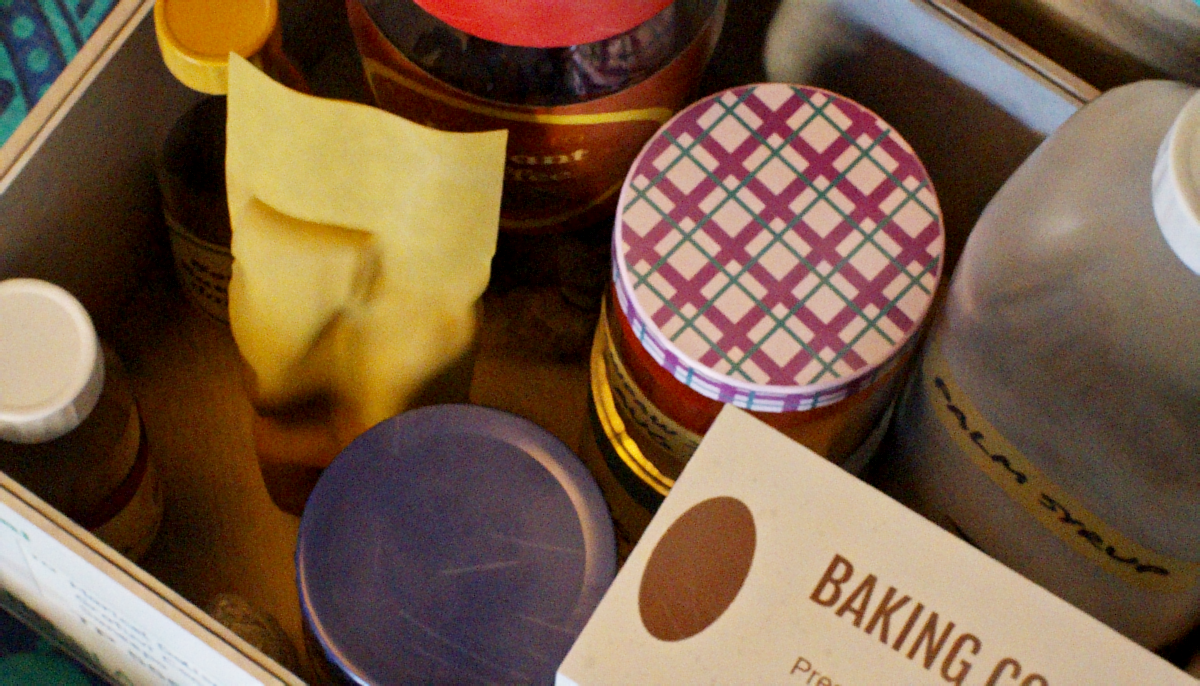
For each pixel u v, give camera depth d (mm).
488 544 750
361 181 752
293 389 803
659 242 743
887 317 739
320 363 802
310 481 859
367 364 783
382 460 755
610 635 626
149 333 920
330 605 744
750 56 883
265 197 764
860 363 735
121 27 788
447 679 740
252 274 769
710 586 630
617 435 830
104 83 793
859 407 781
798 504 636
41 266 831
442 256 761
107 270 890
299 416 828
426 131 736
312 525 749
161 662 800
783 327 737
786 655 626
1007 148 834
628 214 744
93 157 817
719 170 749
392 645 742
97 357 766
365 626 743
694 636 627
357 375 794
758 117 753
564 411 917
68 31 951
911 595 631
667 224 744
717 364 734
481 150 739
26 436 768
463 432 758
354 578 746
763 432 640
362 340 786
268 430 835
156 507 871
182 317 921
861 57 842
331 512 751
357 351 789
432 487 754
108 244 869
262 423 836
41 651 894
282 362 786
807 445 778
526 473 756
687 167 748
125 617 777
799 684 624
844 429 779
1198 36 771
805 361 735
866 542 634
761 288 740
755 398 738
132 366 916
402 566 748
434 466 755
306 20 917
